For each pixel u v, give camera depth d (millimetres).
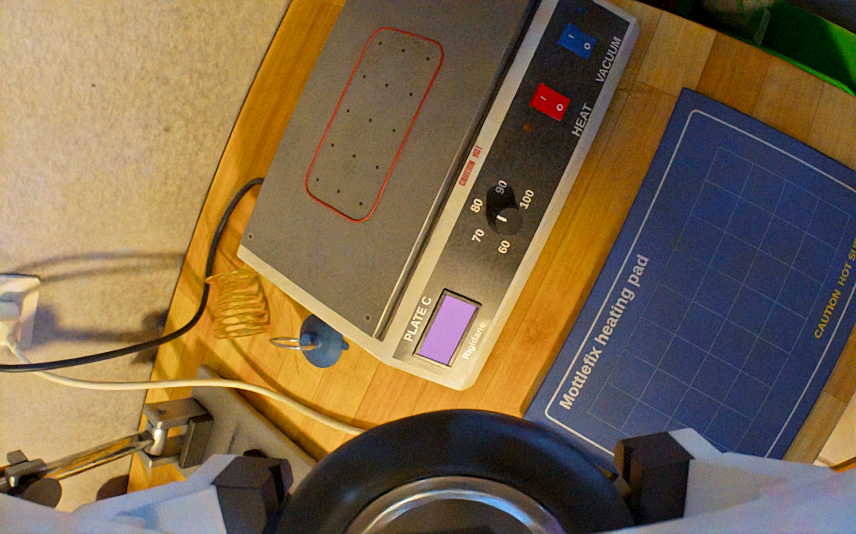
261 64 517
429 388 408
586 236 365
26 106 333
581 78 335
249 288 494
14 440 422
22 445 433
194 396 498
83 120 384
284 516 80
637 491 83
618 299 347
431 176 340
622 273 347
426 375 363
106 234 451
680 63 341
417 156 345
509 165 341
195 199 526
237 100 514
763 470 68
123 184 446
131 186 454
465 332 358
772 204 305
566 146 342
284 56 496
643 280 341
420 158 344
